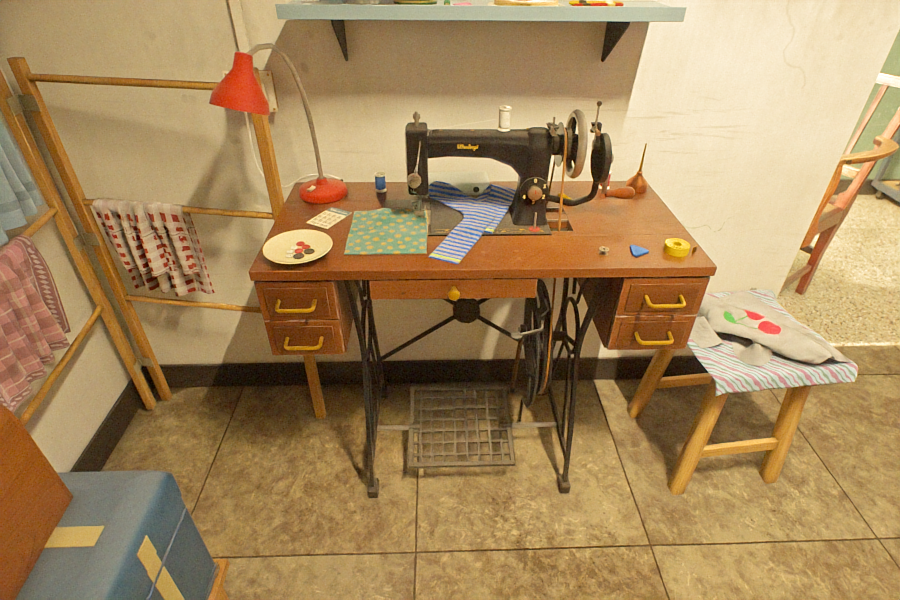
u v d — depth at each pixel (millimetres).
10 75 1217
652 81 1275
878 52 1254
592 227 1166
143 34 1177
